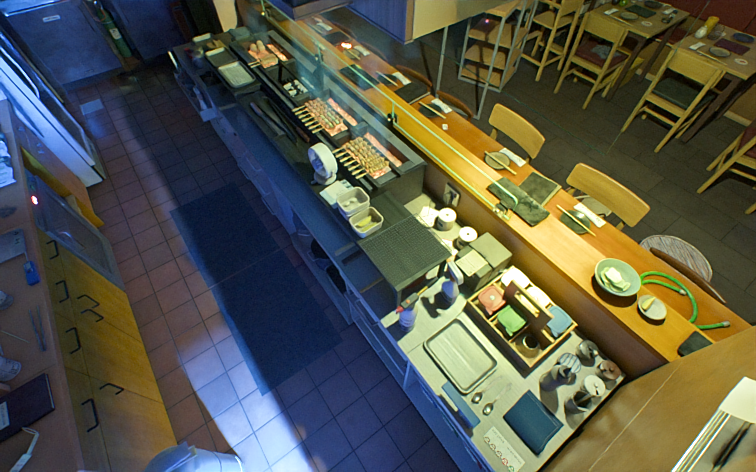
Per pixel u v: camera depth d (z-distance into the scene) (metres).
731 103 3.352
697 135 3.391
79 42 3.634
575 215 1.888
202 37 2.774
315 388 2.101
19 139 2.222
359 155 1.618
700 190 2.945
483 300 1.391
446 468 1.868
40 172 2.322
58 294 1.602
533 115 3.586
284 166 1.962
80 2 3.446
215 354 2.221
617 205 1.961
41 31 3.419
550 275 1.407
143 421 1.675
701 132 3.416
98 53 3.782
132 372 1.842
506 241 1.531
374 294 1.510
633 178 3.071
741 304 2.390
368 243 1.432
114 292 2.200
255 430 1.976
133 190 3.029
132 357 1.937
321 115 1.788
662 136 3.387
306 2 0.454
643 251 1.767
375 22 0.462
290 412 2.028
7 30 3.297
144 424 1.669
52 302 1.524
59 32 3.498
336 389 2.097
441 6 0.429
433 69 4.089
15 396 1.248
